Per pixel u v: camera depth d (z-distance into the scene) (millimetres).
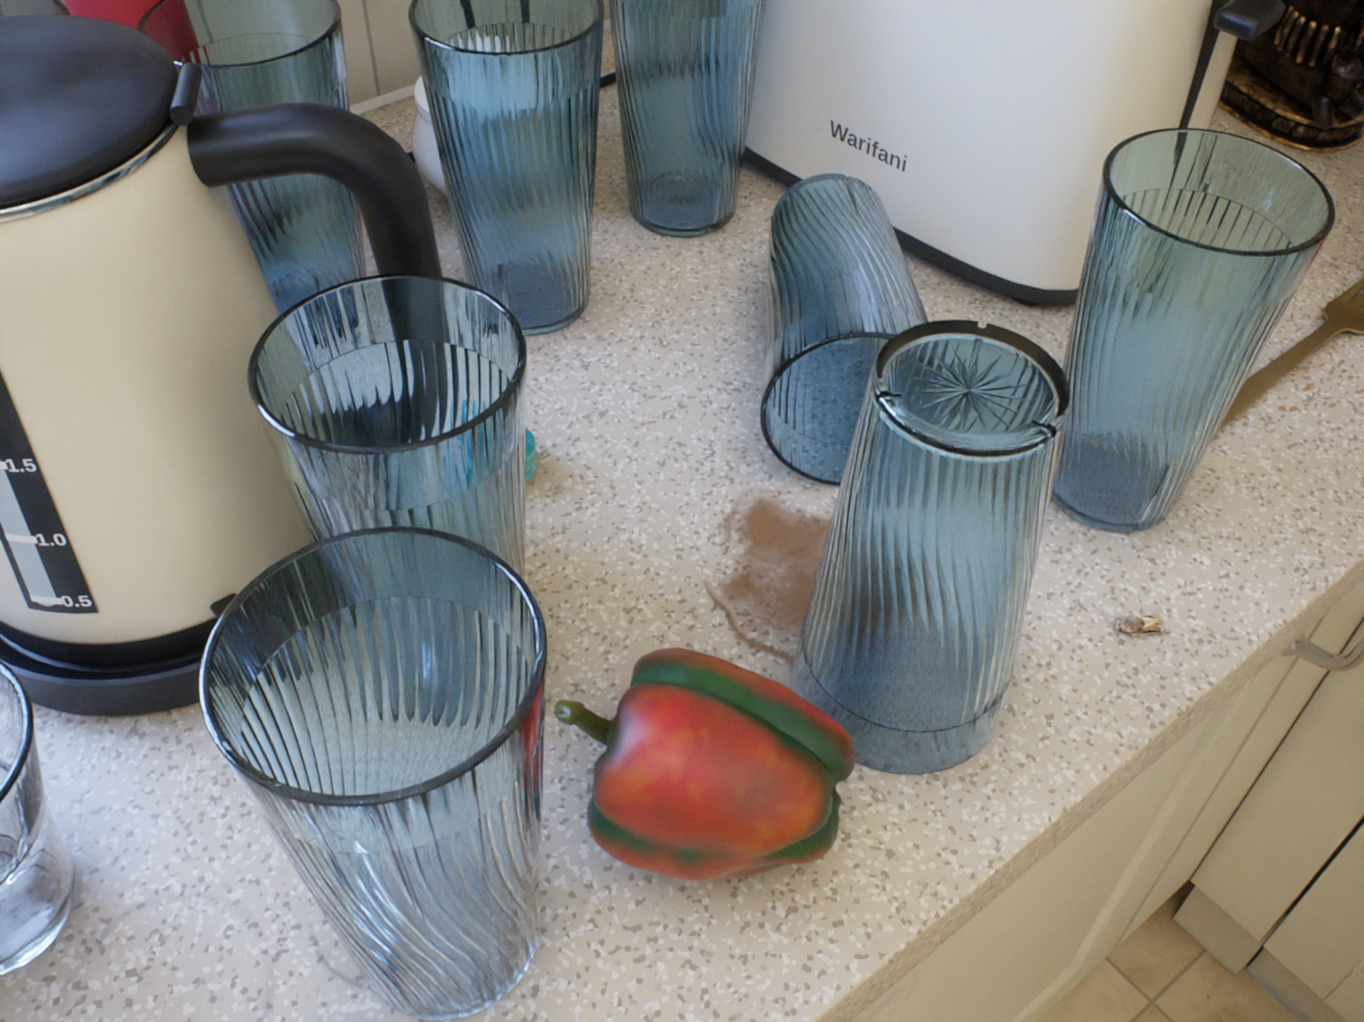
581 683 517
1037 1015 1157
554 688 515
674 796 413
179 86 408
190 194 417
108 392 417
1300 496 601
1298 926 1184
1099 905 992
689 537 572
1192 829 1070
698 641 533
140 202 397
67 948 435
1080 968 1152
